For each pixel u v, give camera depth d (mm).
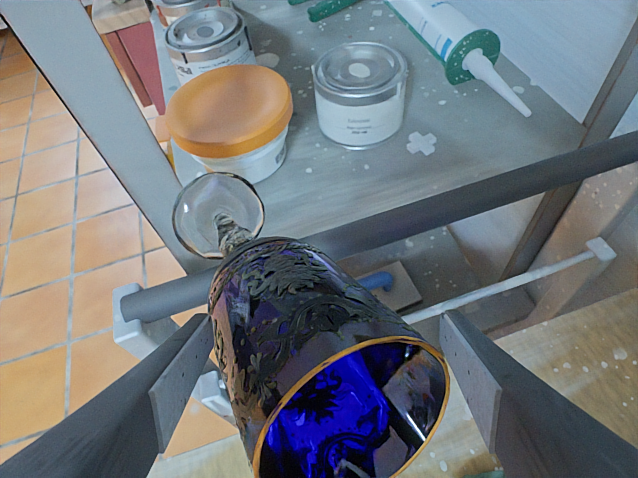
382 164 385
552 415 62
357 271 737
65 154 1819
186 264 321
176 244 299
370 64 380
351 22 537
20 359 1267
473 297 328
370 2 563
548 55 436
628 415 297
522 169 278
